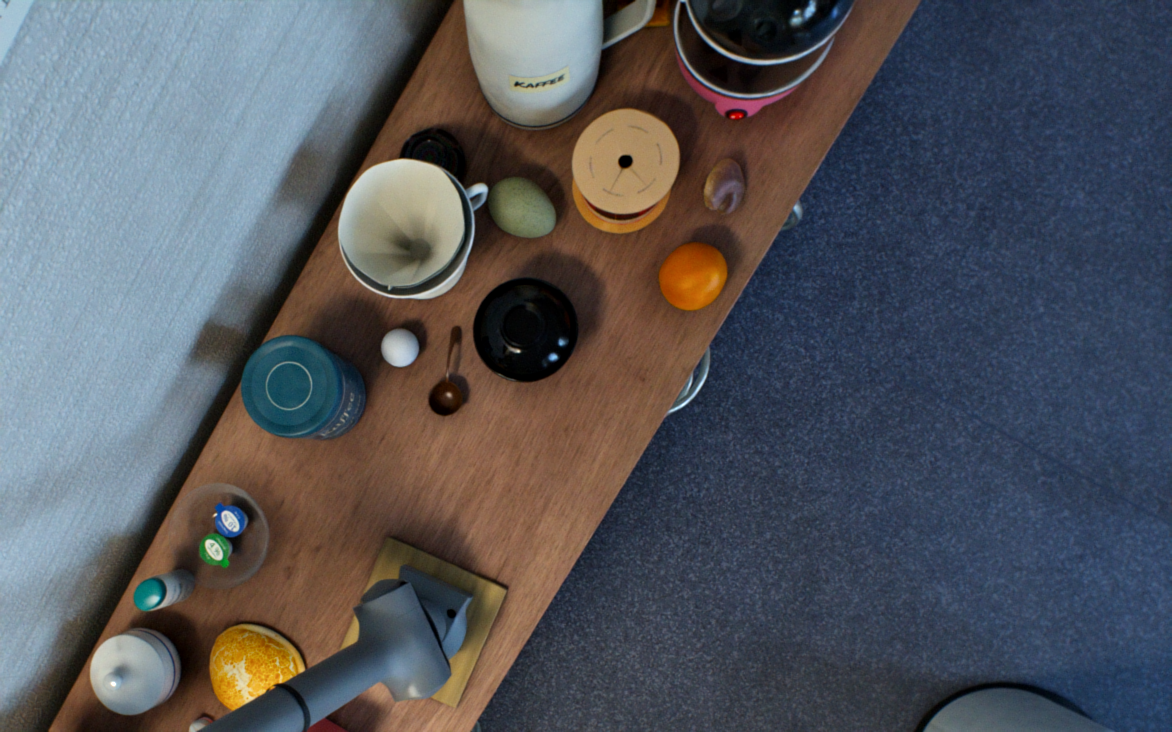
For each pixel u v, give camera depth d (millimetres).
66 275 627
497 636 927
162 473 962
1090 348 1611
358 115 909
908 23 1648
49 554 831
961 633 1662
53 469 754
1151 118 1583
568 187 902
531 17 709
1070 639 1629
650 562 1757
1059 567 1629
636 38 886
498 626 926
